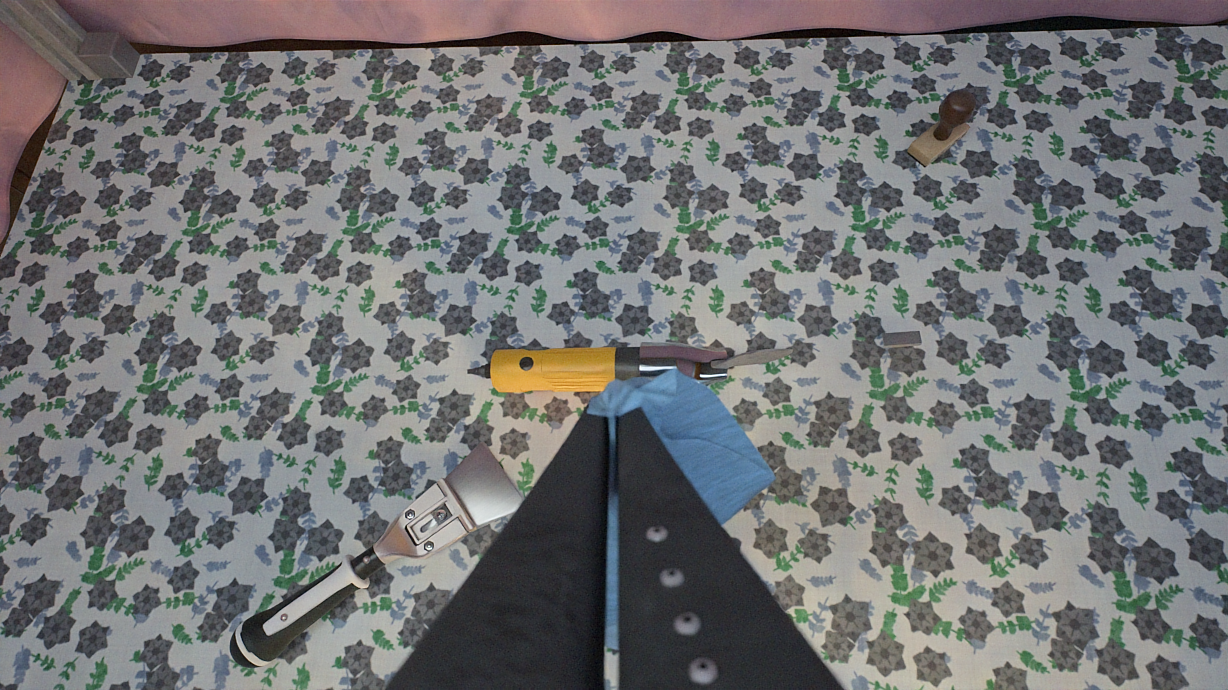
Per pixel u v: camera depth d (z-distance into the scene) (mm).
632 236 687
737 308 652
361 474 617
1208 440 583
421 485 610
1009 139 700
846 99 730
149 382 662
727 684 61
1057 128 701
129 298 696
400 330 665
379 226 709
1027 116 709
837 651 543
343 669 560
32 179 757
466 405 634
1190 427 588
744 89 743
